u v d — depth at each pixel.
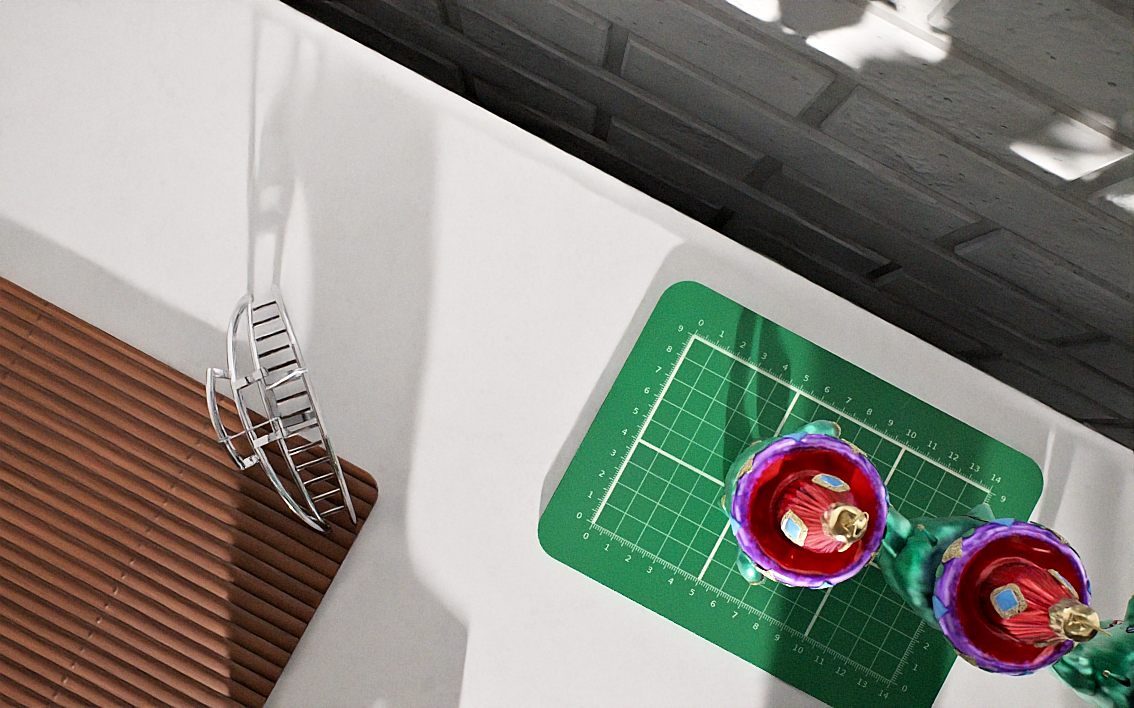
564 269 0.443
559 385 0.441
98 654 0.429
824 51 0.466
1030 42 0.379
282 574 0.432
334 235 0.443
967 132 0.471
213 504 0.433
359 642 0.435
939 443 0.439
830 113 0.538
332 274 0.442
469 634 0.436
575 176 0.446
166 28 0.446
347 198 0.444
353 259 0.443
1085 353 0.683
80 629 0.430
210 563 0.432
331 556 0.432
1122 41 0.351
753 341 0.440
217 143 0.444
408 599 0.436
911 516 0.437
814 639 0.435
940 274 0.680
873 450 0.439
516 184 0.445
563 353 0.442
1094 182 0.466
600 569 0.435
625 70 0.616
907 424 0.439
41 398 0.434
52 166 0.443
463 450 0.439
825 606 0.435
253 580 0.432
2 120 0.444
